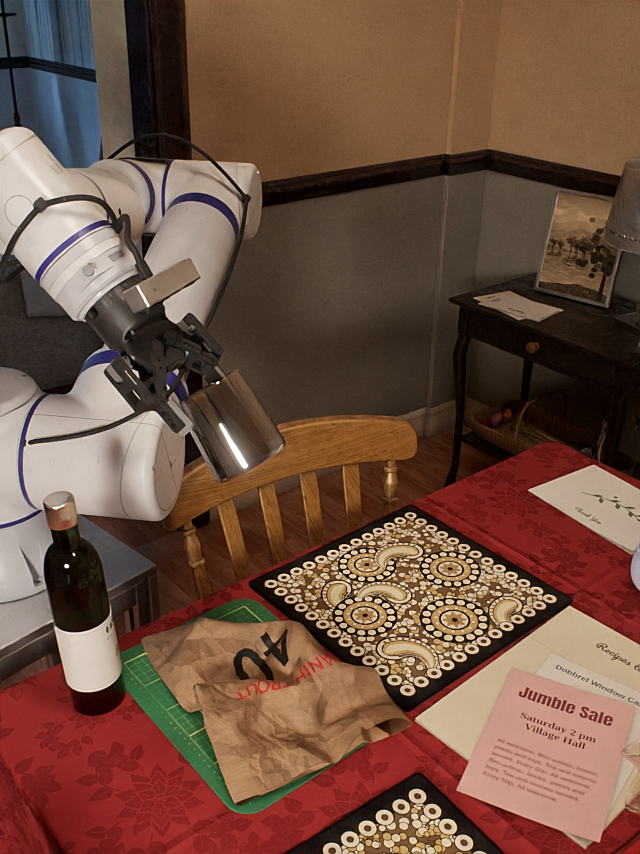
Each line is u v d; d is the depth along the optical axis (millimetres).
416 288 2980
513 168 2844
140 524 2731
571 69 2606
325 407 2911
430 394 3206
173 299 1349
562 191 2594
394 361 3043
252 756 963
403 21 2539
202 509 1399
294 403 2816
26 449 1151
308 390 2834
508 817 926
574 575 1296
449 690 1087
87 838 896
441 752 1002
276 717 1020
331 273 2715
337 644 1152
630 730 1028
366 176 2638
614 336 2380
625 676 1107
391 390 3088
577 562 1324
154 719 1035
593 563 1322
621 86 2501
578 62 2582
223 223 1510
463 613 1211
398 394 3119
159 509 1177
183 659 1084
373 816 920
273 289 2595
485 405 3248
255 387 2688
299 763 962
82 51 4848
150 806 932
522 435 2831
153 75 2117
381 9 2475
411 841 895
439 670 1112
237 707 1000
